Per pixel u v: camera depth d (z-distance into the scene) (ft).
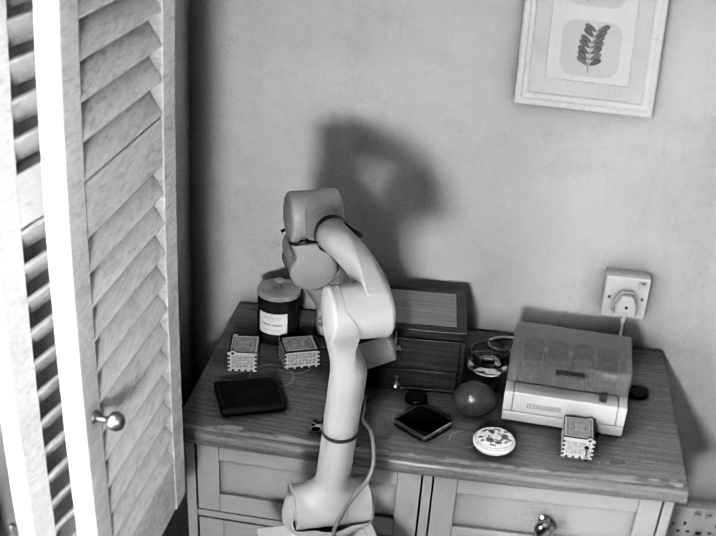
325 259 4.574
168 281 4.274
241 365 6.148
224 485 5.823
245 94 6.379
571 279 6.577
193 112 6.479
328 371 6.221
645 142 6.123
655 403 6.056
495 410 5.929
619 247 6.434
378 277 3.904
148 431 4.323
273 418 5.749
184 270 6.799
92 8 3.153
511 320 6.764
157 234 4.171
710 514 7.025
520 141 6.244
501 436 5.552
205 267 6.936
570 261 6.525
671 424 5.859
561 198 6.358
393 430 5.703
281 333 6.420
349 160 6.463
